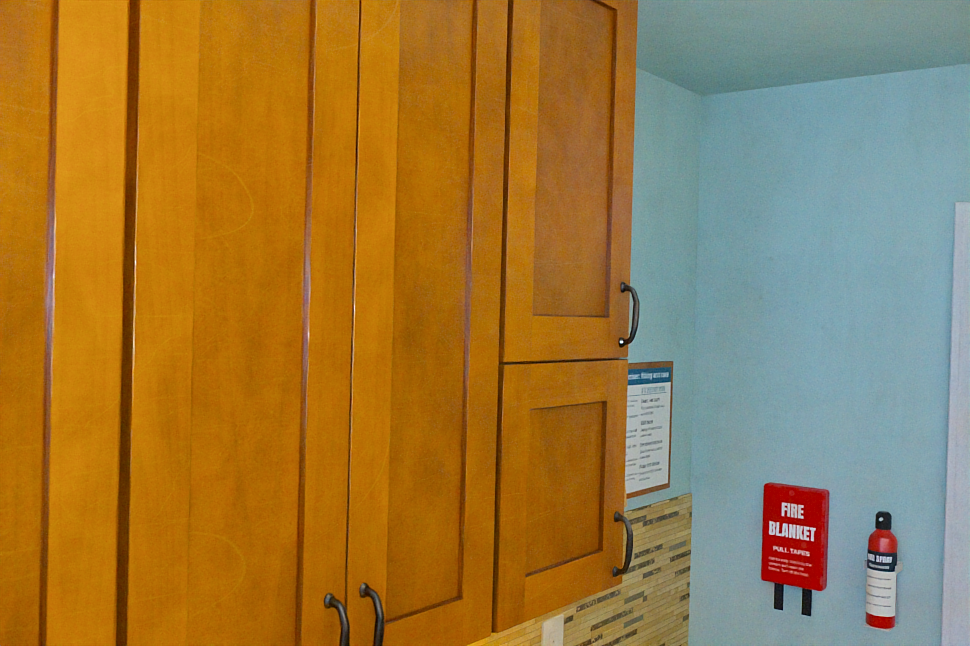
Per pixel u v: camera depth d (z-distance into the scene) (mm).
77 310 919
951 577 2279
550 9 1536
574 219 1608
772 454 2560
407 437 1300
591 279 1655
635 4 1729
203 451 1045
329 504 1181
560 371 1573
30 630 900
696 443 2689
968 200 2281
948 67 2309
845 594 2446
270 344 1113
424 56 1306
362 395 1220
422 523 1329
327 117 1161
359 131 1203
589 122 1635
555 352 1560
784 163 2545
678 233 2601
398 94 1268
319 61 1148
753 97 2596
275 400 1121
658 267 2518
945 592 2286
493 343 1430
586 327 1631
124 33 949
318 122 1150
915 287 2350
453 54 1353
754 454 2589
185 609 1023
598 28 1649
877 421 2401
